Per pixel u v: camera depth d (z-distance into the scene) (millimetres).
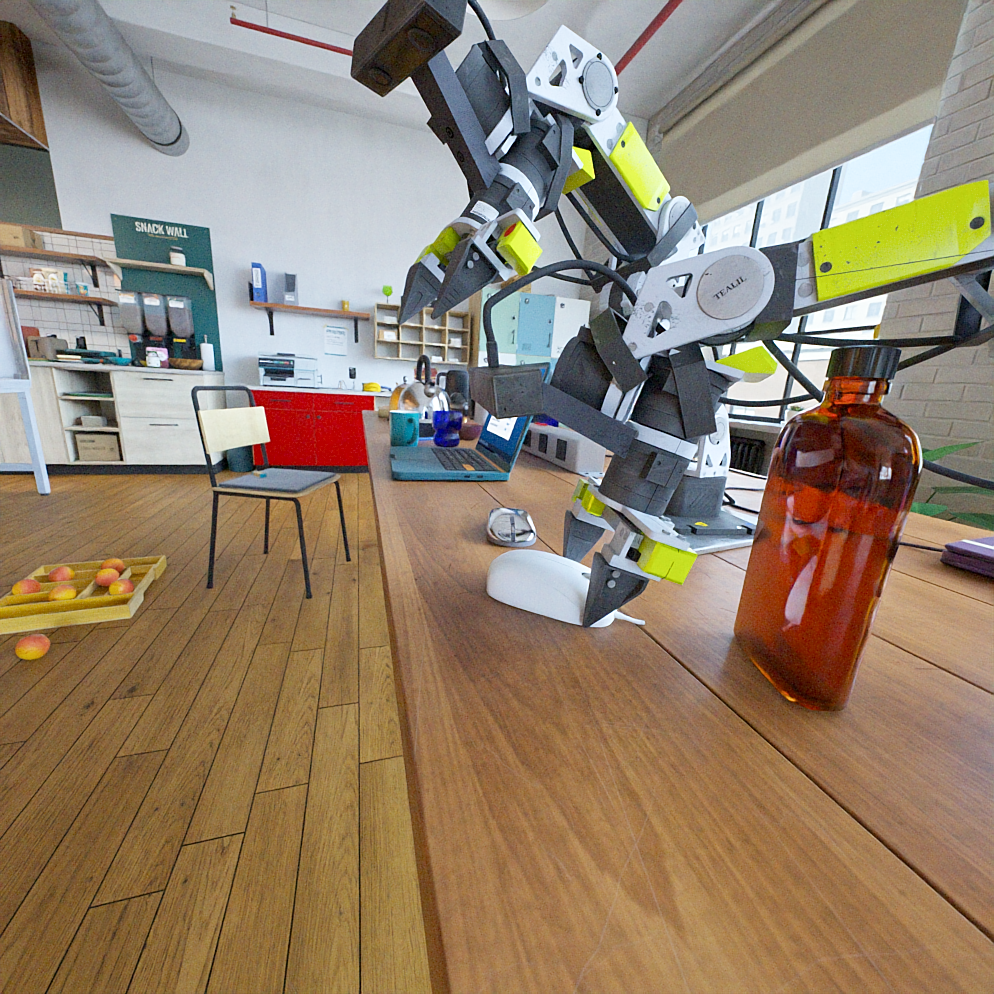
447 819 183
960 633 365
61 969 678
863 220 245
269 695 1279
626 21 2791
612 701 259
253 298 3958
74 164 3517
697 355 293
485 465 893
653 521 306
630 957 142
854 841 185
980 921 158
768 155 2664
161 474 3798
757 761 223
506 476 836
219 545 2345
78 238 3631
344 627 1649
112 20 2701
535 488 801
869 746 237
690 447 315
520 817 186
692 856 174
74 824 890
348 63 3070
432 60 316
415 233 4359
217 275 3979
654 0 2631
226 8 2816
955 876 173
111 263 3608
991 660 328
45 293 3467
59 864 818
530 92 351
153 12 2725
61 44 3302
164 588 1856
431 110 348
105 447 3609
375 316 4170
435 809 187
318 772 1040
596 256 4634
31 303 3651
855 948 148
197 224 3843
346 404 4059
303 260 4143
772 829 188
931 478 1956
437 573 419
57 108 3408
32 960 686
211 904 771
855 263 250
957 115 1849
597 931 148
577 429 312
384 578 432
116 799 947
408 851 878
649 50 3015
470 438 1426
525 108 353
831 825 191
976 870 176
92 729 1123
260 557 2225
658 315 318
